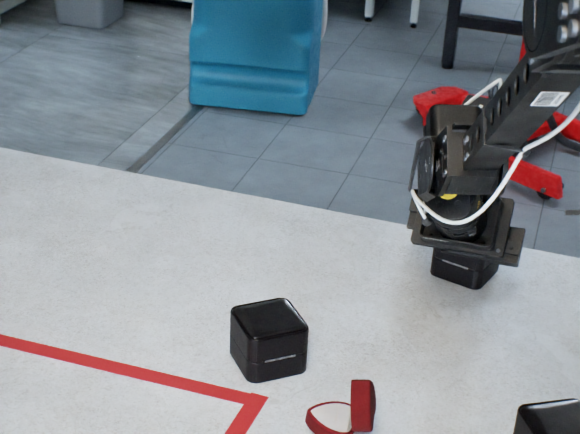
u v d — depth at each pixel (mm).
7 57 4118
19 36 4341
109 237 1313
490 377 1086
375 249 1311
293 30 3561
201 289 1215
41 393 1036
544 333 1161
